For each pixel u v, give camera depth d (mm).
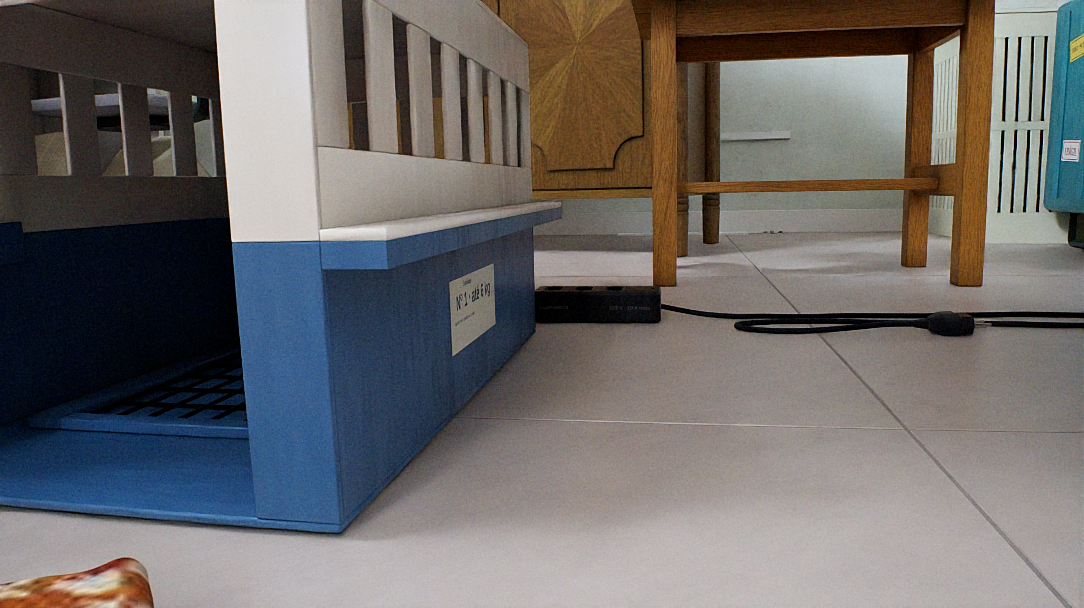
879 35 1269
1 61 478
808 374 599
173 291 656
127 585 241
